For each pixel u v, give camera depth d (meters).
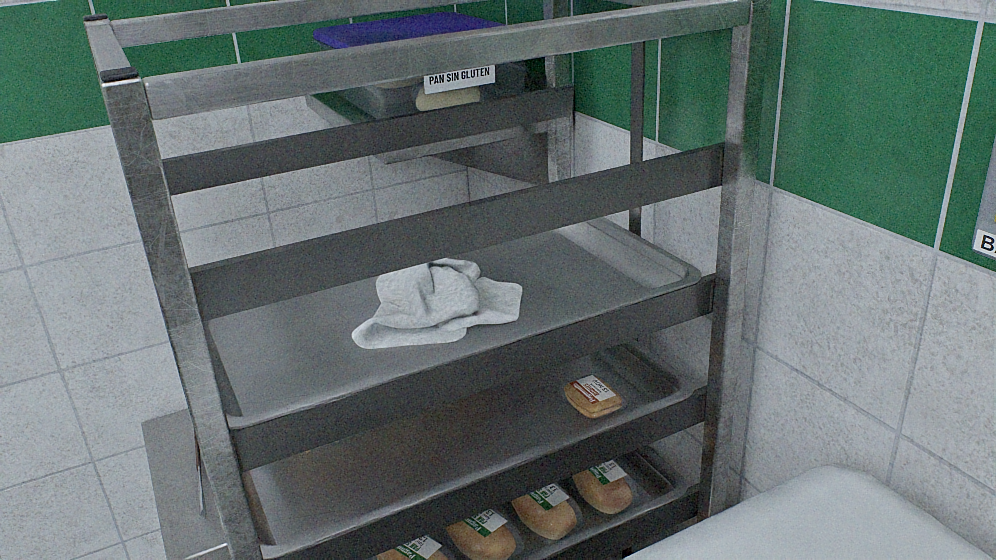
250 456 0.678
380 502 0.847
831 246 0.801
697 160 0.791
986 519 0.715
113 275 1.344
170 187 0.878
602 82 1.091
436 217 0.677
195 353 0.594
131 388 1.432
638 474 1.079
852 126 0.741
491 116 1.030
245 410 0.753
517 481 0.841
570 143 1.209
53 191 1.252
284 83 0.552
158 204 0.542
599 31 0.655
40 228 1.263
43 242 1.273
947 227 0.679
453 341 0.847
